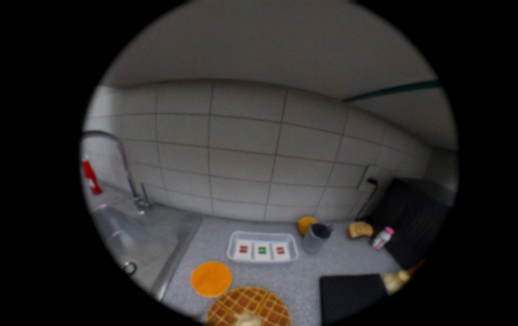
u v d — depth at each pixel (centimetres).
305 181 36.3
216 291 15.2
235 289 16.2
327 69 14.9
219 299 13.3
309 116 29.6
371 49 7.4
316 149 32.9
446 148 26.9
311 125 30.5
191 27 7.0
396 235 24.8
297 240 34.4
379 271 19.2
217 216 40.1
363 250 28.5
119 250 19.3
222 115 28.3
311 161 34.1
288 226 40.7
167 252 29.9
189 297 12.1
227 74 22.0
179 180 33.8
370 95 19.1
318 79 19.4
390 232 25.3
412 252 16.6
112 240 20.7
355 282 16.6
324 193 38.6
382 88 14.4
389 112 23.9
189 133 29.1
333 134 31.6
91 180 21.4
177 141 29.5
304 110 29.0
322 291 16.2
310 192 38.0
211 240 29.4
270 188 36.4
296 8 5.1
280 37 9.6
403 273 12.9
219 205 37.9
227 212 39.1
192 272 18.2
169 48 9.9
